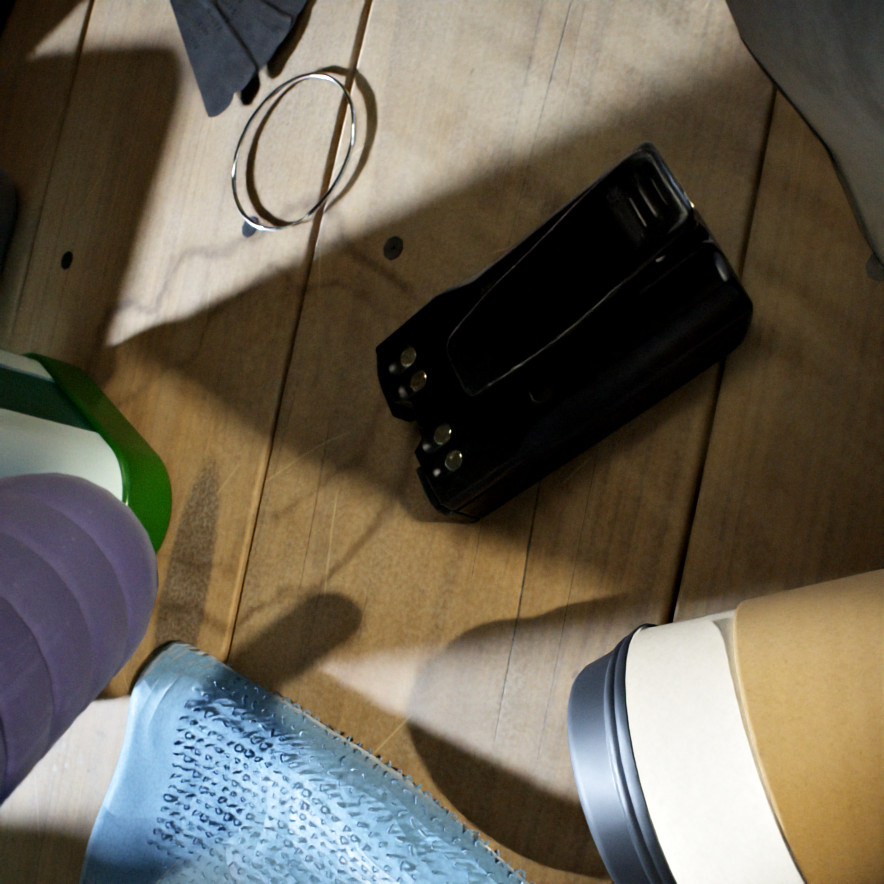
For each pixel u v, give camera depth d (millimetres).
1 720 56
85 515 71
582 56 283
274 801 295
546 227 259
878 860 169
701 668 184
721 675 181
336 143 332
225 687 310
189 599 341
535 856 263
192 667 319
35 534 66
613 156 274
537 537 273
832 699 169
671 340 240
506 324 252
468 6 307
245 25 355
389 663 294
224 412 342
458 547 286
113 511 75
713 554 246
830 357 236
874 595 178
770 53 132
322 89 336
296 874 291
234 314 346
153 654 348
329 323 322
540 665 268
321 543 313
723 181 256
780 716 171
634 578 257
